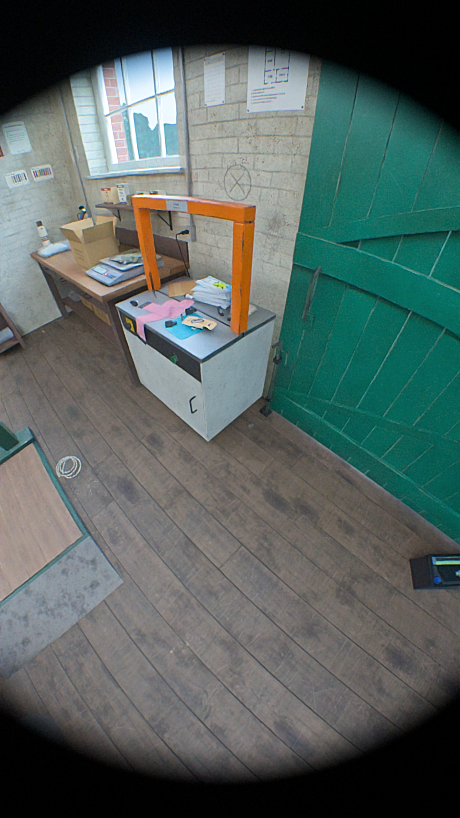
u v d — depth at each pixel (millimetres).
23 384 2183
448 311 737
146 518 1447
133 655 993
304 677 930
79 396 2070
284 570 1262
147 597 1174
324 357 1312
